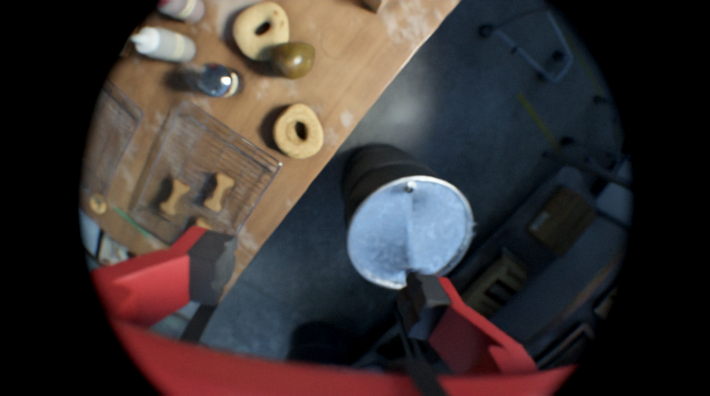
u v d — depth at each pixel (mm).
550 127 1523
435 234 901
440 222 884
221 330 1941
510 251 1589
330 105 534
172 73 475
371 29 483
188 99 500
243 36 434
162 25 434
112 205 568
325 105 533
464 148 1531
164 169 524
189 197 553
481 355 67
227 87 416
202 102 505
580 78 1407
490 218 1745
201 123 522
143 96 484
